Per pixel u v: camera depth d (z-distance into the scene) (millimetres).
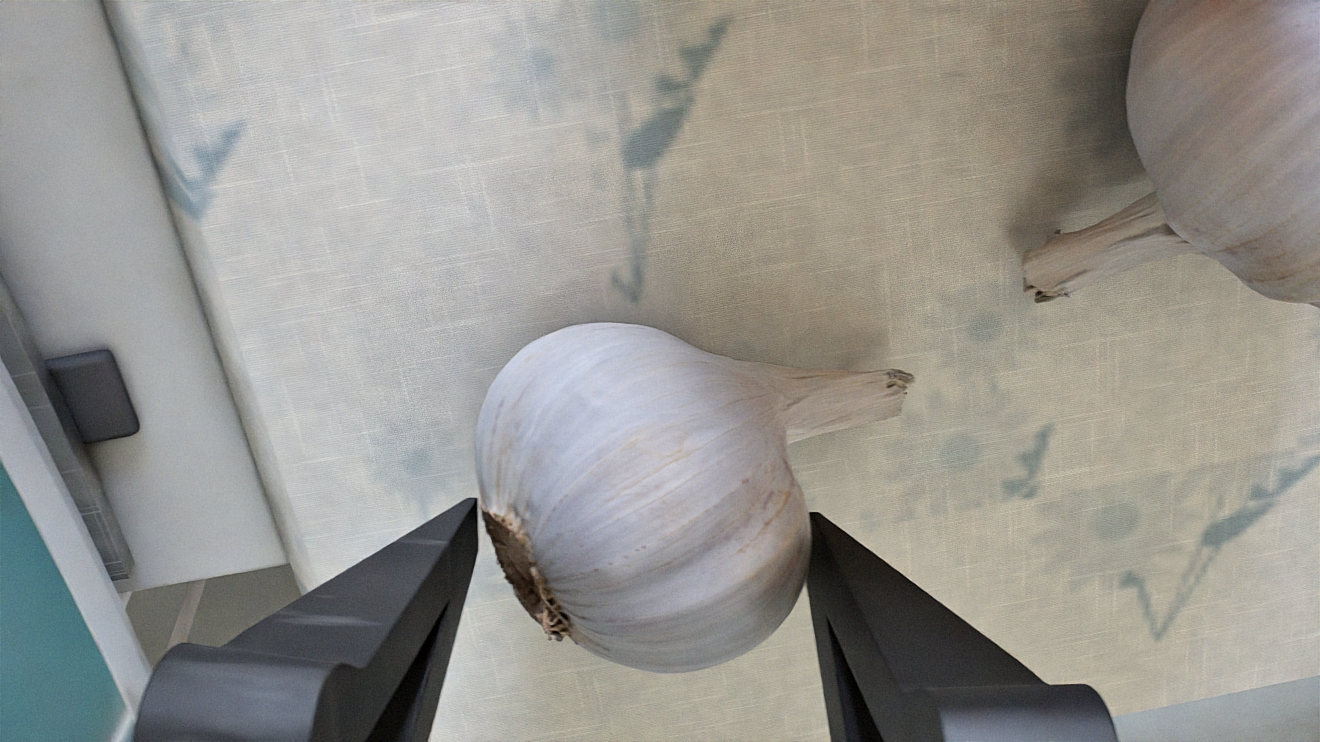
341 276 223
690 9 208
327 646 168
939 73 216
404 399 234
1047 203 228
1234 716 548
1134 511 258
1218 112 176
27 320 243
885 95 217
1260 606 272
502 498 203
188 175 213
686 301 230
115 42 223
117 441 256
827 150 220
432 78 209
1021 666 170
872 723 192
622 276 227
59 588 234
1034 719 148
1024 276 228
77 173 232
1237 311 240
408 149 214
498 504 204
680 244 226
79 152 230
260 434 238
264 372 230
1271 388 249
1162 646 275
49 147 229
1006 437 248
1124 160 225
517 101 212
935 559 259
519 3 205
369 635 172
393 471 240
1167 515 260
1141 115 189
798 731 276
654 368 197
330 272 222
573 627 201
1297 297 181
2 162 230
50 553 233
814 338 236
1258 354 245
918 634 178
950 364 240
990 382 243
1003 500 255
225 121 210
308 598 180
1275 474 258
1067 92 219
